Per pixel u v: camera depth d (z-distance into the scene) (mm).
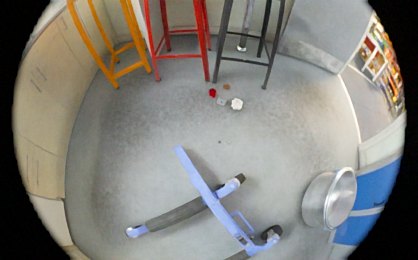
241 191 648
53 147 485
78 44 627
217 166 708
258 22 1008
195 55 758
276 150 738
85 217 476
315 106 869
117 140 756
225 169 701
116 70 1023
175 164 710
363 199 260
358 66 1330
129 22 548
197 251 487
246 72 981
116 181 645
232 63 1018
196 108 851
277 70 1006
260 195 633
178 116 828
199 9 503
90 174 640
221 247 500
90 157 692
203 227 561
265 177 675
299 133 779
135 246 460
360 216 200
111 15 859
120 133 776
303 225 511
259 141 763
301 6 587
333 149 716
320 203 418
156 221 471
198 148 749
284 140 763
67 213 425
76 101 817
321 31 703
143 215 572
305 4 553
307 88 941
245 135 779
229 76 960
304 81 973
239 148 748
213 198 548
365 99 959
